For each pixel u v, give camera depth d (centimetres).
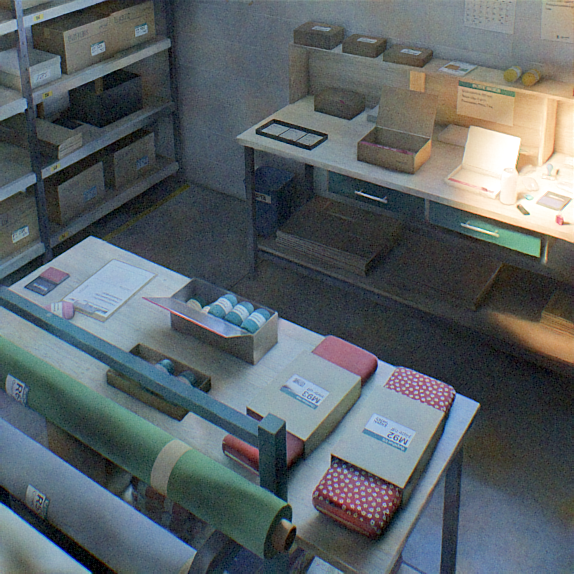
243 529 168.4
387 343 395.7
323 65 465.1
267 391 237.2
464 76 395.7
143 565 196.6
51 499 215.7
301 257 434.9
